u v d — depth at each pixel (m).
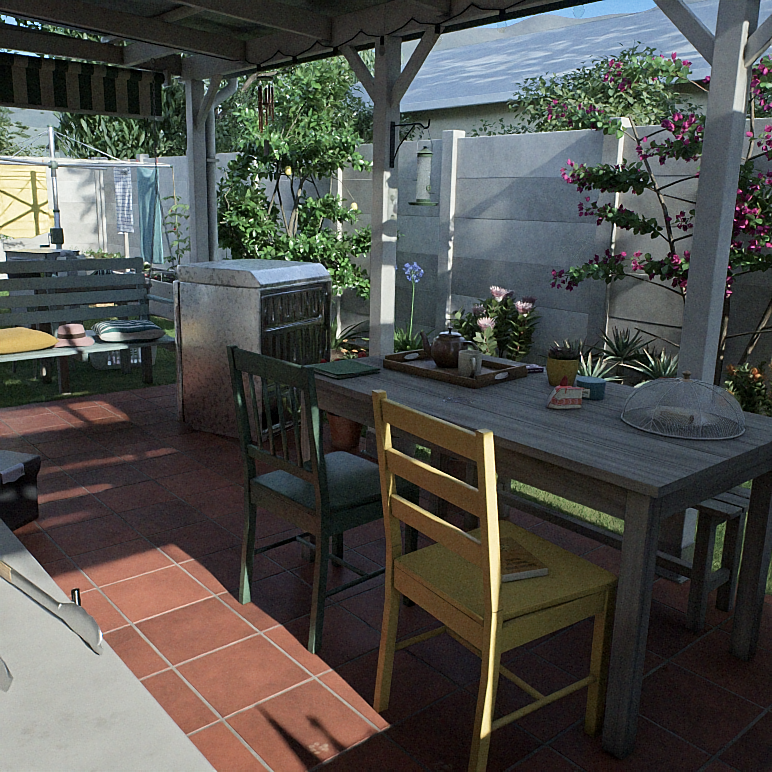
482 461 1.573
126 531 3.164
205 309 4.319
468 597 1.799
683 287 4.699
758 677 2.275
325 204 6.037
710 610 2.648
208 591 2.701
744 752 1.958
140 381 5.736
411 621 2.535
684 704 2.143
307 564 2.918
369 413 2.533
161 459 4.041
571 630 2.503
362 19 3.828
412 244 6.642
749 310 4.503
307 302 4.575
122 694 0.711
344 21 3.935
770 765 1.915
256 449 2.461
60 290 5.127
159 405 5.086
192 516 3.328
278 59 4.423
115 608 2.575
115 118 13.723
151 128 13.778
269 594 2.686
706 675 2.278
